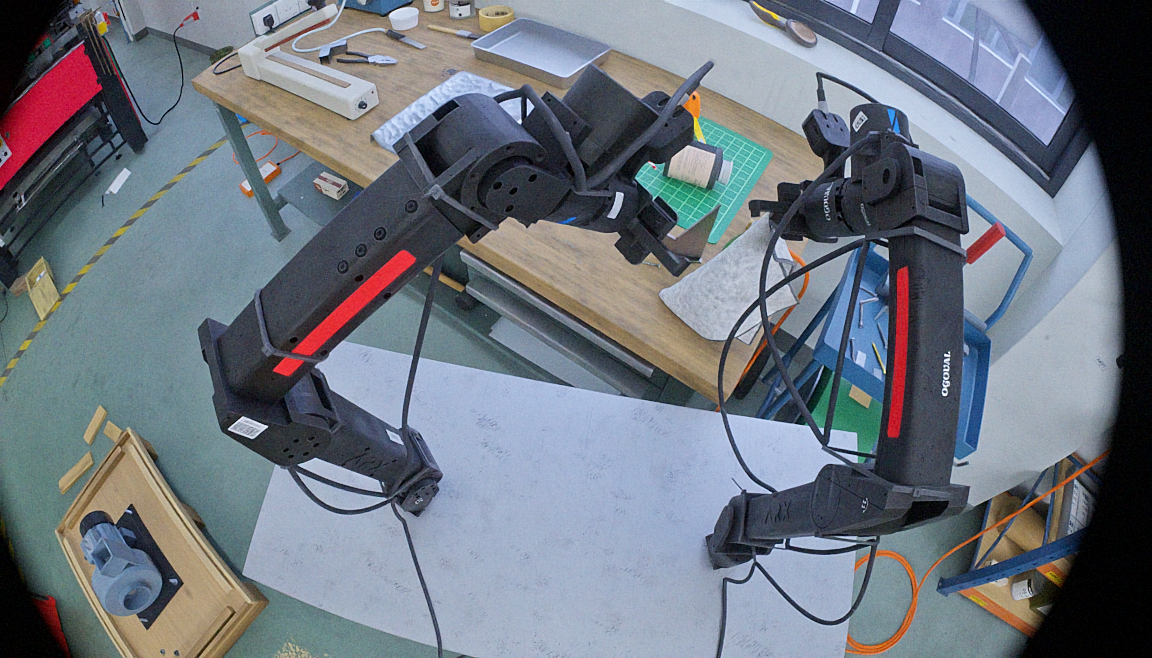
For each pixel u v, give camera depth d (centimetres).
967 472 123.3
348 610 61.1
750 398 164.7
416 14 132.3
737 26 104.2
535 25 128.7
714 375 77.7
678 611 62.3
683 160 92.7
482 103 30.1
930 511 30.0
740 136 108.8
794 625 59.9
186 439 150.6
